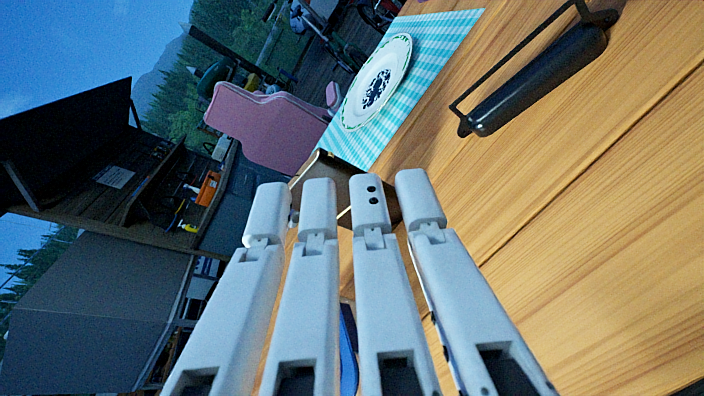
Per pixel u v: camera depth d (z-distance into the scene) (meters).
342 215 0.368
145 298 1.837
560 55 0.252
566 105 0.255
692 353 0.147
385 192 0.334
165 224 1.980
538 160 0.257
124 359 1.882
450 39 0.455
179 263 2.205
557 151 0.245
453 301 0.059
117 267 1.893
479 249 0.272
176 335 3.818
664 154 0.187
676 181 0.177
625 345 0.168
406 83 0.522
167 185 2.459
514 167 0.274
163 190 2.378
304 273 0.071
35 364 1.681
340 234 0.513
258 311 0.064
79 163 2.077
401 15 0.677
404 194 0.097
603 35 0.237
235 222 2.035
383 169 0.475
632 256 0.181
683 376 0.147
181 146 2.919
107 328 1.678
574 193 0.222
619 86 0.224
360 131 0.614
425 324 0.290
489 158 0.303
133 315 1.713
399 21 0.671
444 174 0.350
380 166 0.489
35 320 1.499
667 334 0.157
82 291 1.656
